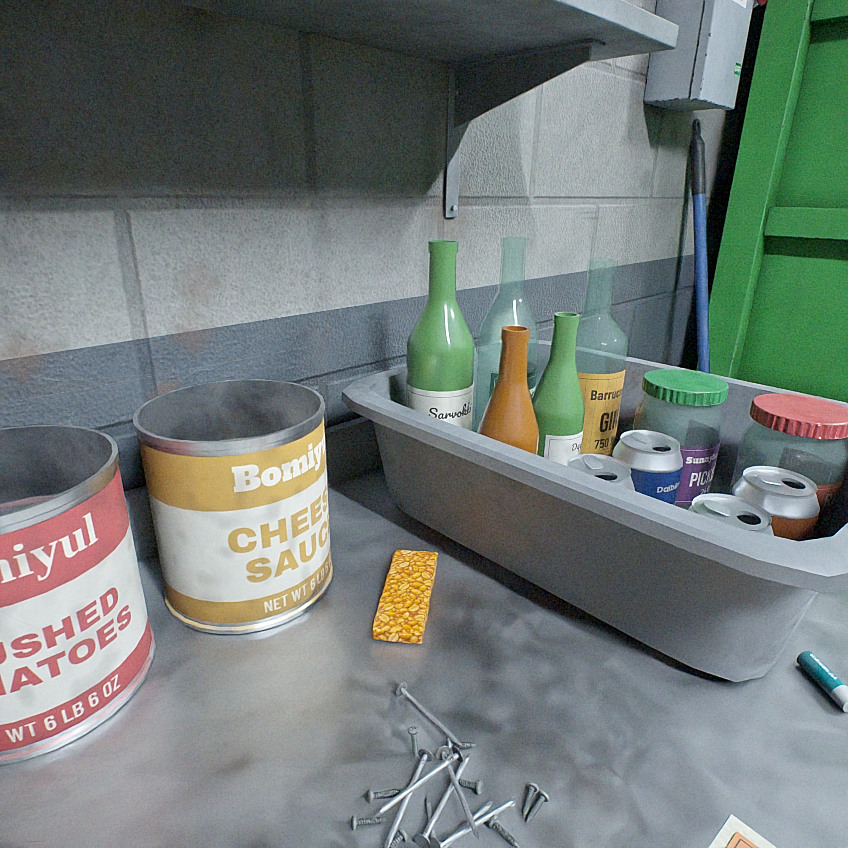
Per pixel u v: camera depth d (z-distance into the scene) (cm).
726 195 144.6
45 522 35.2
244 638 49.4
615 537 45.6
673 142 118.2
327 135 63.2
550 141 90.3
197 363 59.7
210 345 60.2
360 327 73.6
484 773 38.2
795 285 130.7
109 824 34.9
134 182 51.2
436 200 76.9
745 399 67.2
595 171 101.2
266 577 48.8
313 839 34.2
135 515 57.5
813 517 48.0
